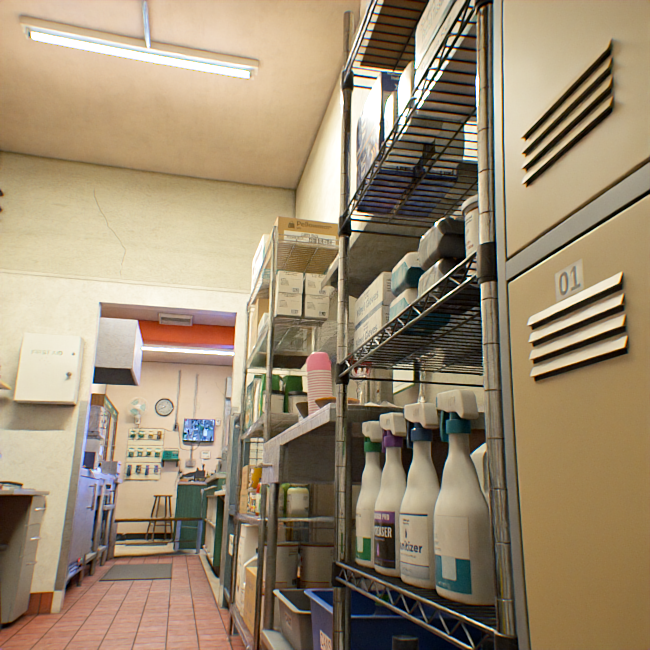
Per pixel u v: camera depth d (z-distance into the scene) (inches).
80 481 190.73
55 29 147.68
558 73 24.73
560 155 23.99
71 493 185.29
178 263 205.16
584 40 23.34
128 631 152.77
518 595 24.92
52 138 193.42
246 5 140.04
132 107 176.42
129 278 201.17
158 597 202.32
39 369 184.99
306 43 150.21
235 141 190.39
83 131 188.91
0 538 163.84
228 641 141.68
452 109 44.14
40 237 198.71
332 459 83.33
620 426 19.77
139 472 482.79
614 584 19.80
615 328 20.10
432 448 84.15
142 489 482.46
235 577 159.24
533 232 25.36
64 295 196.38
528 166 26.16
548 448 23.36
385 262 98.23
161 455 489.18
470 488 34.97
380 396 100.88
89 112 179.72
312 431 78.93
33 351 185.71
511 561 26.94
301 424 72.03
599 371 20.85
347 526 57.66
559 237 23.59
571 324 22.21
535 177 25.55
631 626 19.10
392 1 55.38
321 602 66.01
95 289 198.48
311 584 107.45
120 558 330.52
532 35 26.94
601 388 20.71
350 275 104.25
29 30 148.29
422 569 38.89
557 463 22.78
